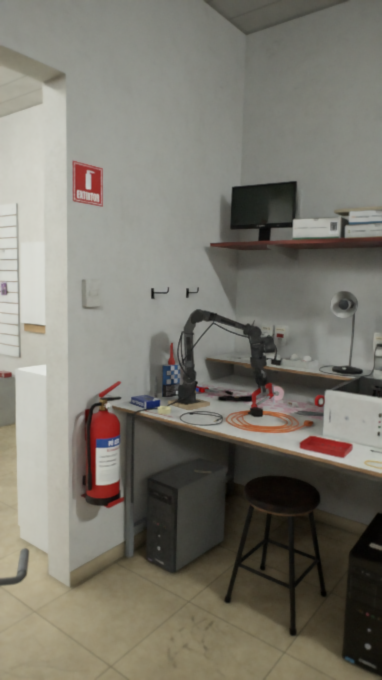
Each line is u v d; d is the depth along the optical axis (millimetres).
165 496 2222
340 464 1581
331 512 2735
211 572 2266
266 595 2108
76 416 2073
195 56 2473
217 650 1786
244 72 2840
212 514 2430
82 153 1967
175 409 2184
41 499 2382
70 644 1797
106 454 2015
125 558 2362
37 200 4145
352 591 1706
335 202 2575
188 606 2024
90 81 1965
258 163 2834
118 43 2062
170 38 2314
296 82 2652
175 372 2411
